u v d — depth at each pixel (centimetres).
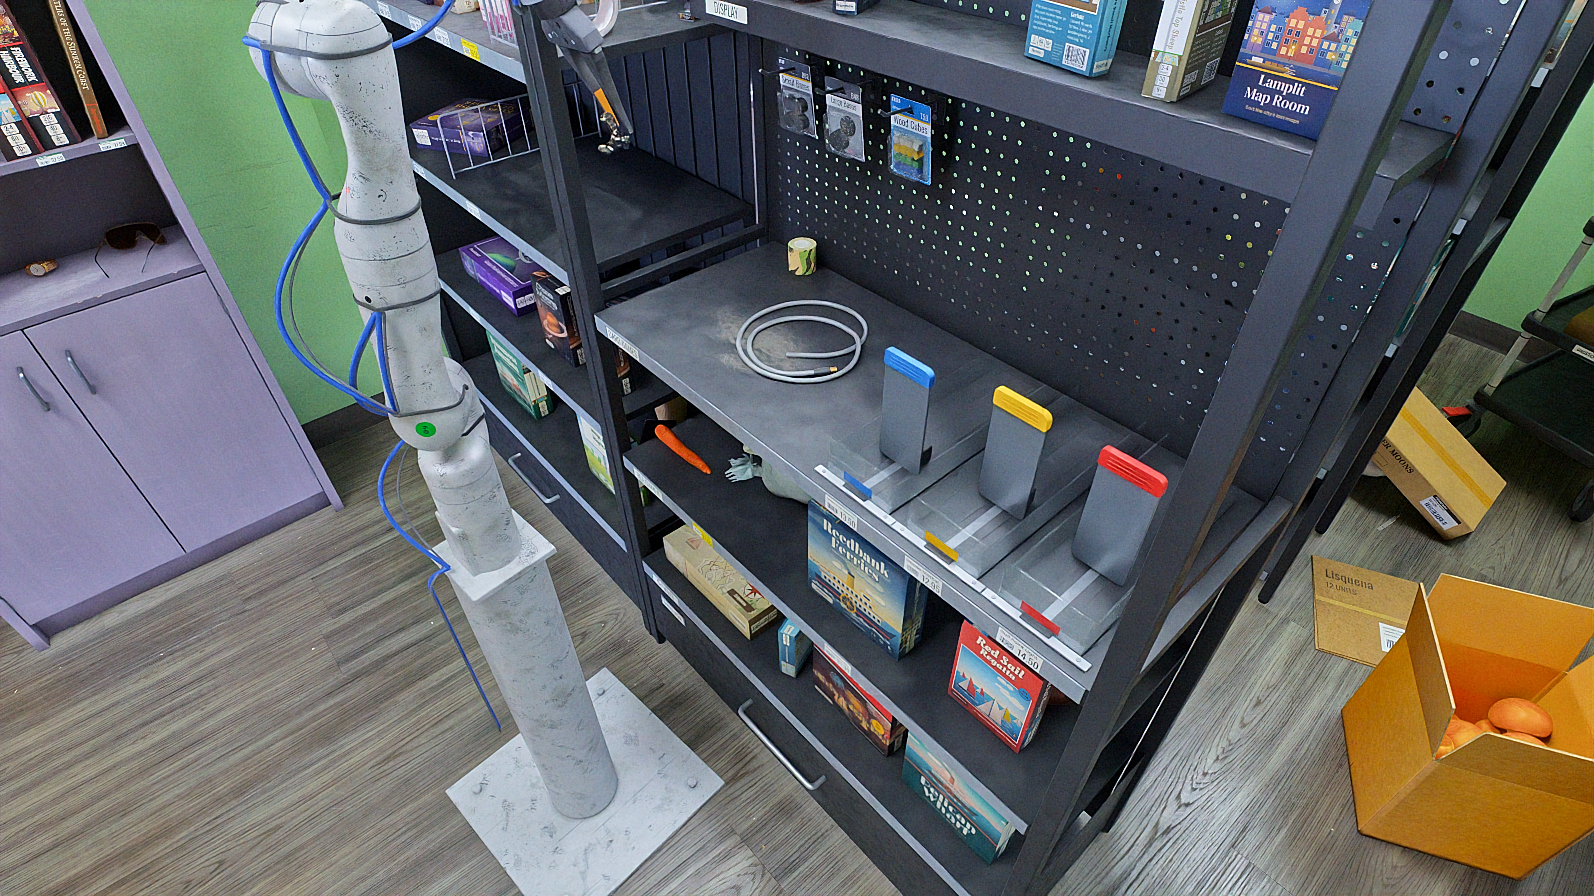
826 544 120.6
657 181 165.8
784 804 168.5
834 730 145.8
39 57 158.5
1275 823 164.4
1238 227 89.3
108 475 188.3
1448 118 149.0
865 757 141.8
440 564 115.1
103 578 198.6
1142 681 117.9
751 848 161.6
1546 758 129.6
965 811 125.3
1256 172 70.5
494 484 110.0
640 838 161.9
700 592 170.0
